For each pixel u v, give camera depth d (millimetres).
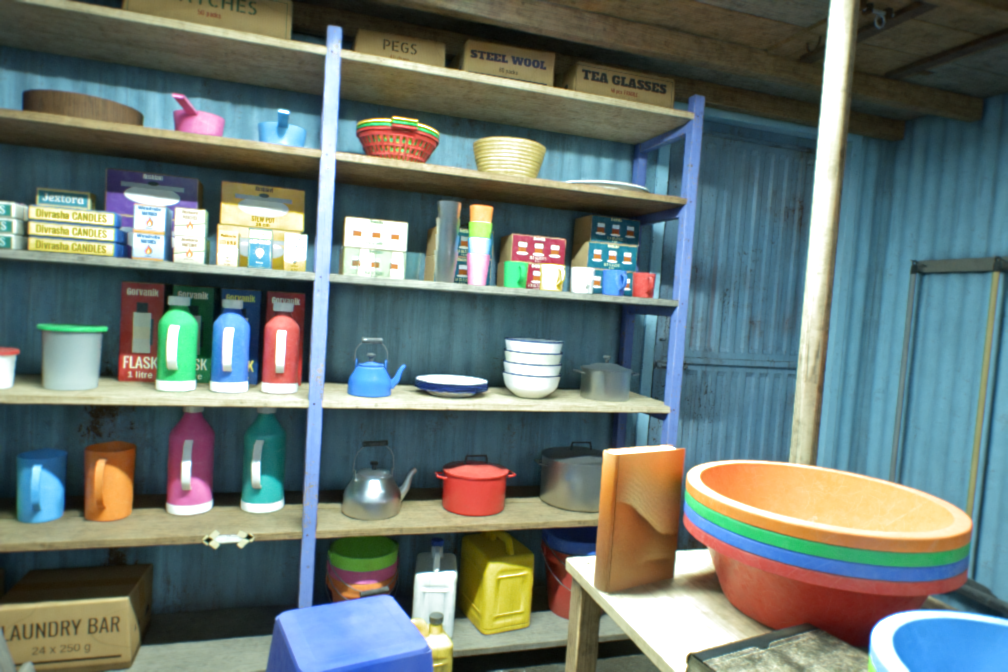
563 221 2465
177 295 1955
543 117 2235
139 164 2021
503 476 2121
